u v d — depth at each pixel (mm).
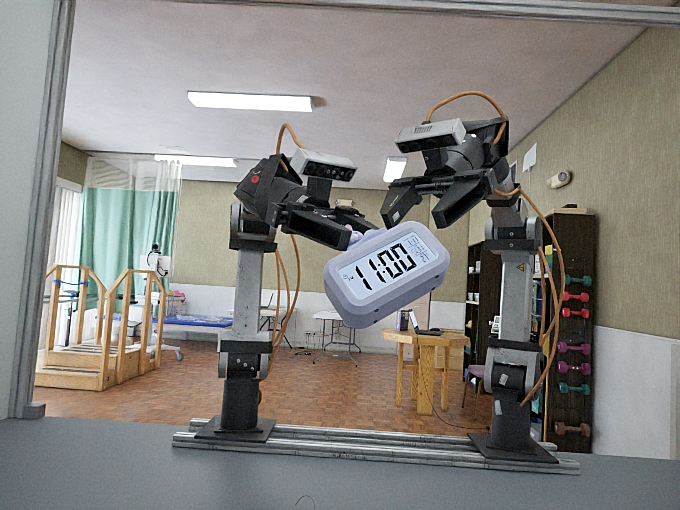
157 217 6830
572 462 816
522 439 837
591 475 814
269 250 939
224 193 8637
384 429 3894
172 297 6247
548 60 3473
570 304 3403
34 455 749
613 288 3196
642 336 2825
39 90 957
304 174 554
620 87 3261
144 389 4707
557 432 3261
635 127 3047
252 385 861
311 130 5426
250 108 4660
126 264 6918
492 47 3340
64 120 5639
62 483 658
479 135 664
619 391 3035
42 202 952
